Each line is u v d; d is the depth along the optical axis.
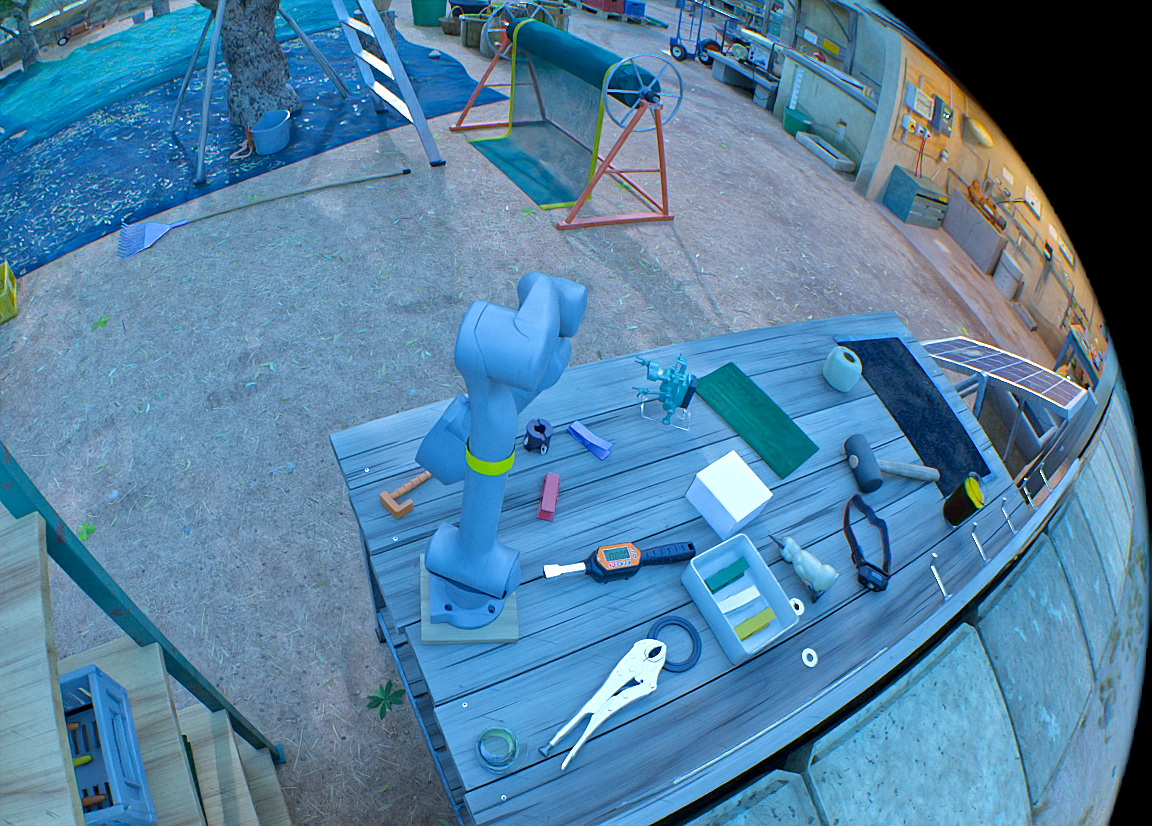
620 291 2.527
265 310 2.487
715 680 0.870
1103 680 1.483
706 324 2.445
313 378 2.291
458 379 2.274
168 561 1.957
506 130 3.335
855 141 3.372
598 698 0.846
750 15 6.482
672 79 4.282
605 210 2.858
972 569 0.940
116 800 0.671
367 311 2.458
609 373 1.139
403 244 2.679
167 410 2.248
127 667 0.872
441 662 0.893
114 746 0.720
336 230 2.753
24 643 0.504
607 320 2.432
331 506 2.033
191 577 1.930
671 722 0.844
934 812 0.573
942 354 1.526
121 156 3.469
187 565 1.949
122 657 0.879
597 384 1.125
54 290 2.701
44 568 0.551
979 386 1.305
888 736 0.630
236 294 2.549
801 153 3.668
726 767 0.525
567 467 1.039
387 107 3.540
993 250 2.914
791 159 3.549
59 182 3.399
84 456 2.169
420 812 1.611
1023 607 0.695
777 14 7.070
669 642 0.899
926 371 1.199
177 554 1.968
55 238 2.969
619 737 0.838
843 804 0.598
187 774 0.804
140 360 2.386
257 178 3.074
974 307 2.862
